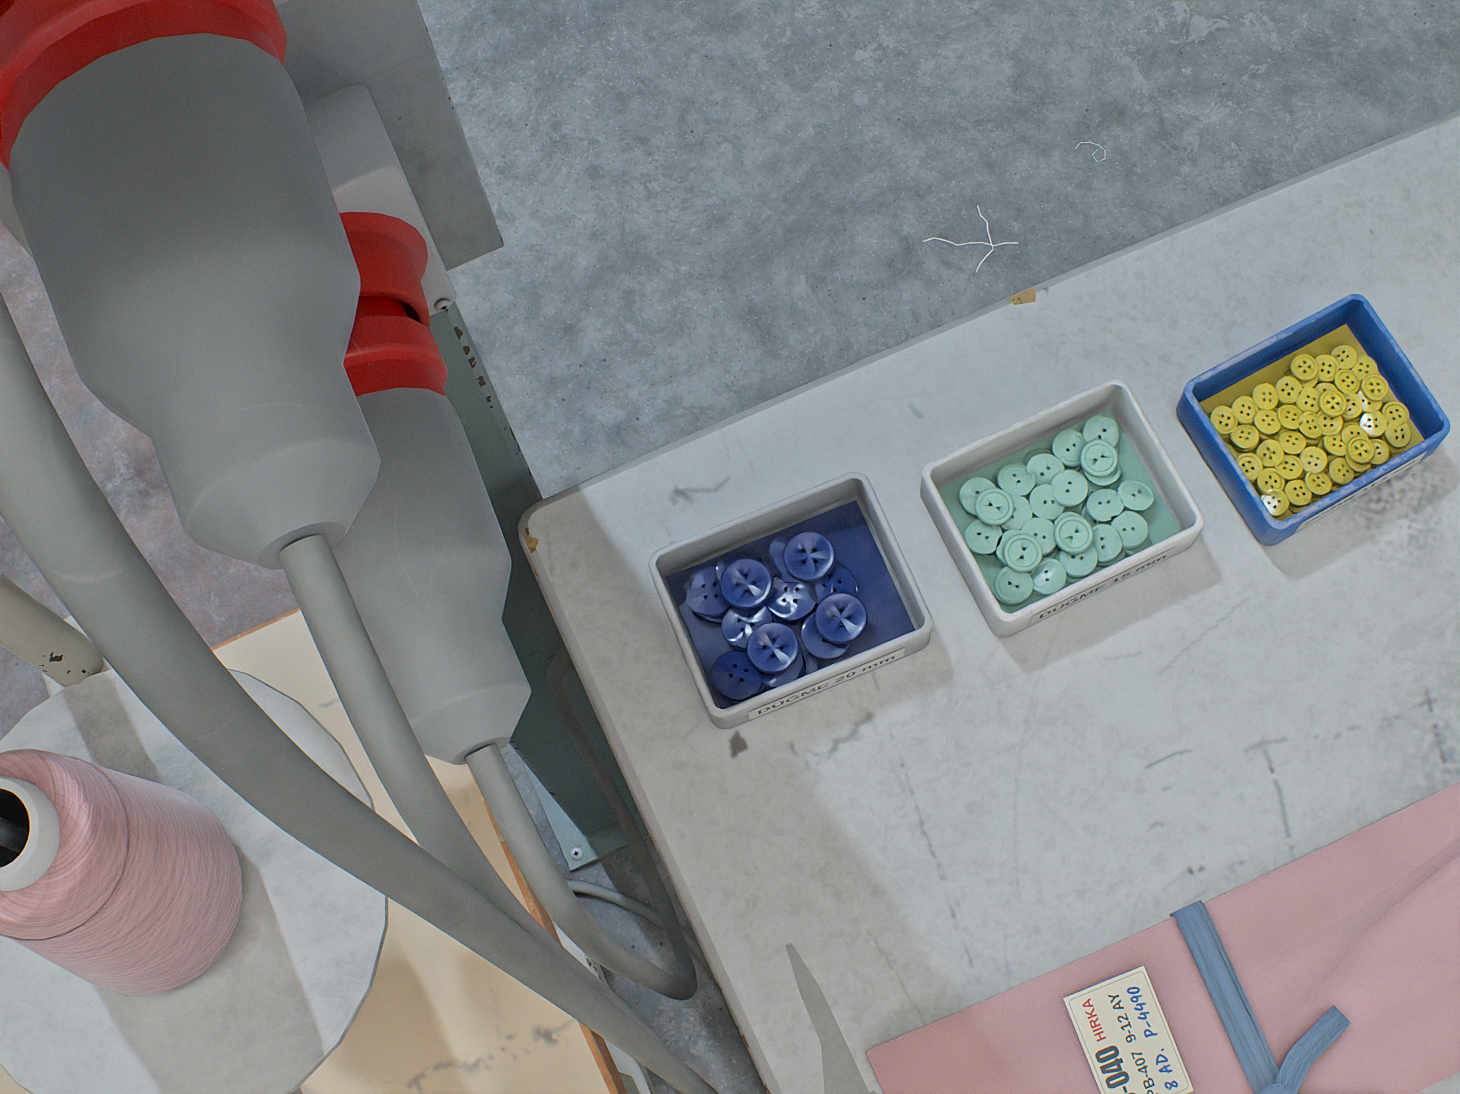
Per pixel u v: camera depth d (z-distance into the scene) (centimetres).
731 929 70.6
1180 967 68.5
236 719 19.3
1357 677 72.2
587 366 160.0
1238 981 68.0
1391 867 68.9
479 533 48.4
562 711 90.0
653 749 72.7
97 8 32.1
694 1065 143.0
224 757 19.6
